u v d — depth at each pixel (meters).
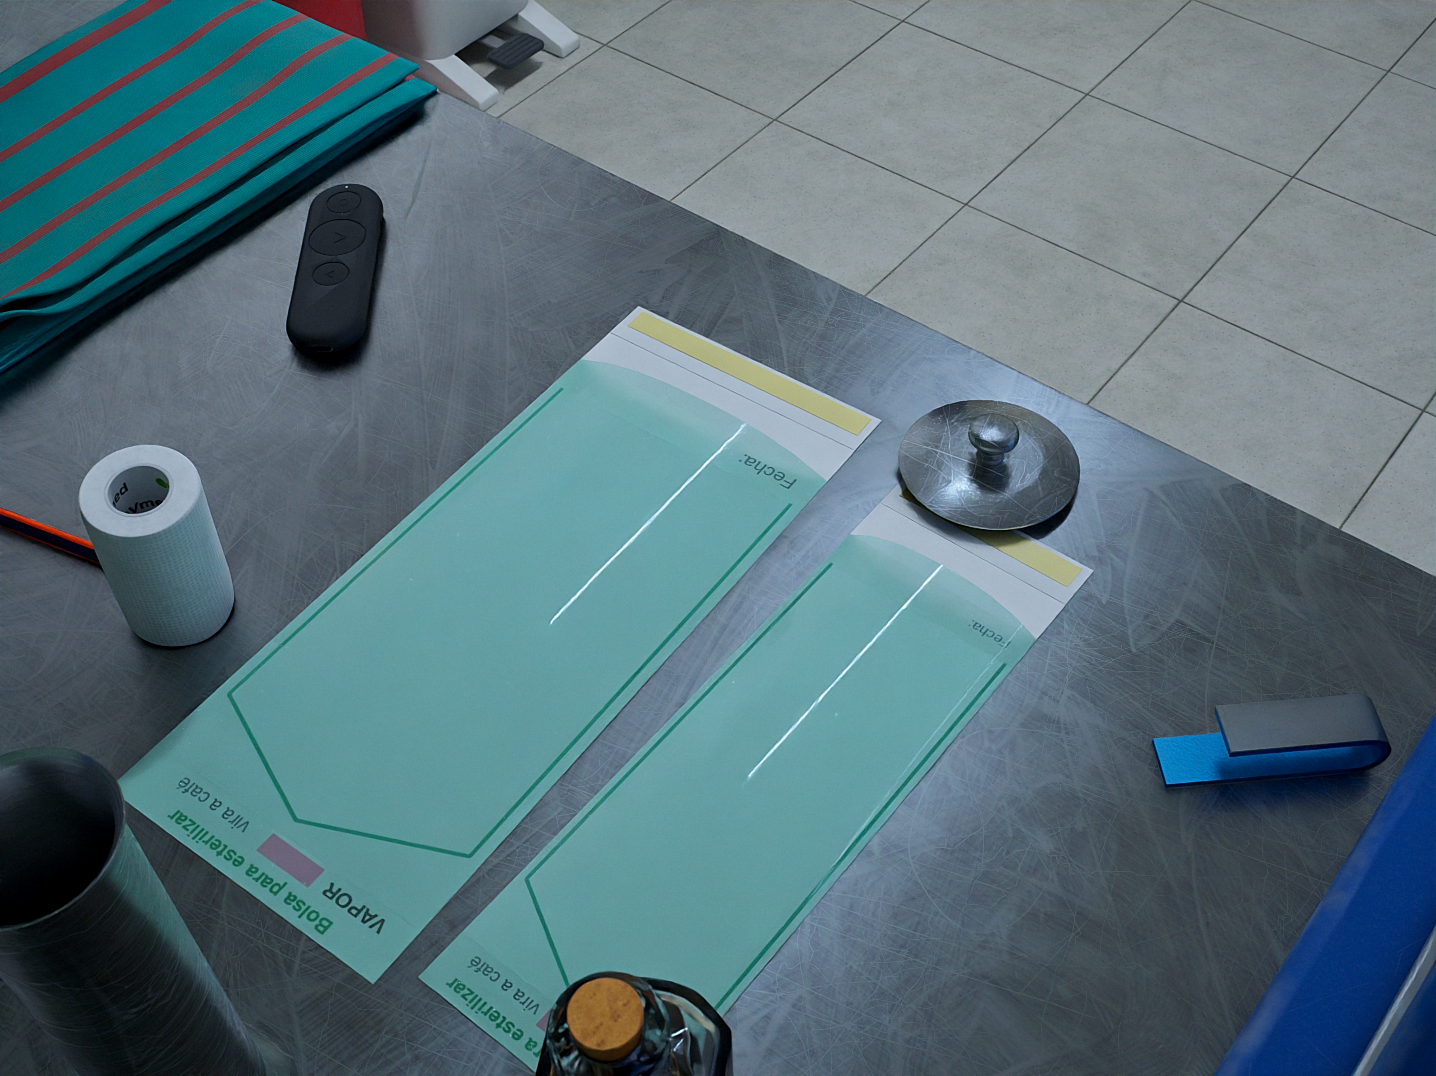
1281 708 0.588
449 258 0.798
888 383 0.734
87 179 0.832
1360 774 0.595
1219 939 0.554
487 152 0.854
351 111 0.863
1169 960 0.549
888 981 0.547
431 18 2.382
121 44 0.906
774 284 0.780
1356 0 2.597
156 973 0.428
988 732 0.611
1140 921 0.559
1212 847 0.577
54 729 0.620
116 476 0.598
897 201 2.277
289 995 0.547
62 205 0.818
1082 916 0.561
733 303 0.772
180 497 0.595
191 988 0.449
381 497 0.695
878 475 0.698
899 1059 0.529
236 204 0.814
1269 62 2.486
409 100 0.871
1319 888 0.565
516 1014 0.541
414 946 0.558
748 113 2.421
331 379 0.743
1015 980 0.546
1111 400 2.012
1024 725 0.613
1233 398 2.011
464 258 0.797
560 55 2.523
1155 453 0.703
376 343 0.759
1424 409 1.993
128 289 0.786
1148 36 2.537
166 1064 0.453
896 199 2.280
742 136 2.384
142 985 0.425
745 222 2.253
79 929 0.393
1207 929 0.556
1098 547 0.669
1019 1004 0.540
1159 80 2.458
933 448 0.695
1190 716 0.614
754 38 2.552
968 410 0.712
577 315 0.768
